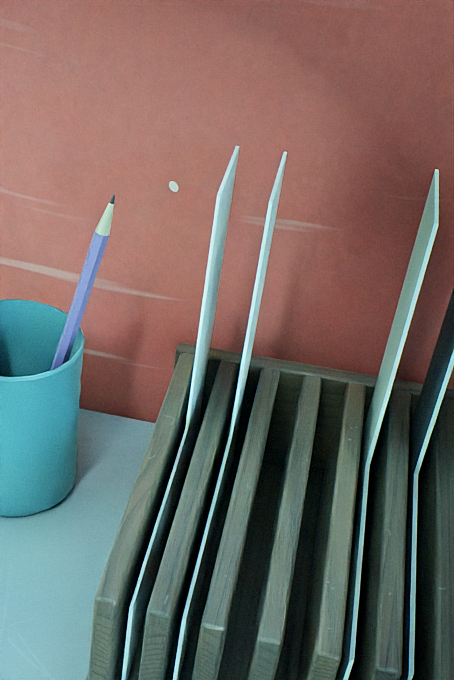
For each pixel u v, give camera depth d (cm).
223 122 51.4
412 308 43.6
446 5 45.3
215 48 49.4
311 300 55.5
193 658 46.7
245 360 48.2
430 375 49.7
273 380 53.1
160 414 50.9
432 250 51.7
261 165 52.0
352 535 48.5
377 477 50.5
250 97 50.2
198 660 41.4
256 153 51.7
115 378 62.7
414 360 55.6
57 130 54.5
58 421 52.7
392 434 49.5
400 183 50.3
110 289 59.1
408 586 43.4
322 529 48.7
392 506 45.4
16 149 55.9
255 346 58.2
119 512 56.3
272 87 49.6
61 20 51.0
